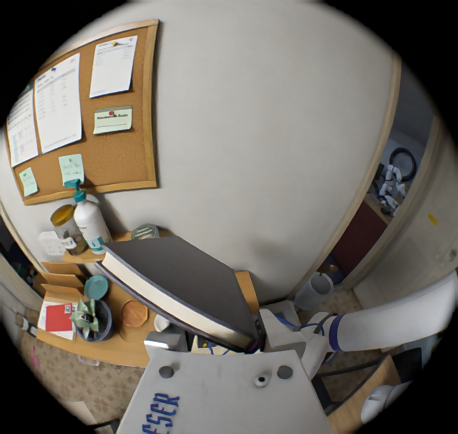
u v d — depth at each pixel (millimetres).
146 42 150
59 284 444
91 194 343
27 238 345
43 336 262
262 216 509
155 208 418
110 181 327
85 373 631
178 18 131
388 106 275
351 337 232
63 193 298
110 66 163
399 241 959
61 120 191
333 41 167
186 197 416
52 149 217
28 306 737
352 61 199
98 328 316
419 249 733
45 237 343
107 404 499
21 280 605
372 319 207
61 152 237
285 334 77
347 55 189
